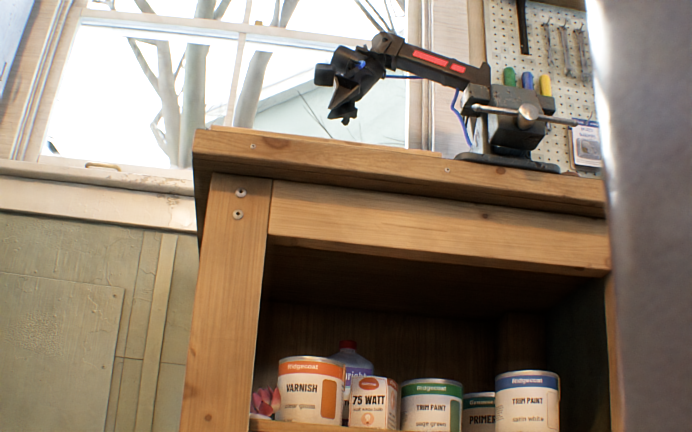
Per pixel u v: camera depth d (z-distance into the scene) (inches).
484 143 44.96
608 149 12.81
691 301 9.64
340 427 40.30
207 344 38.70
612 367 42.67
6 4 62.28
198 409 37.20
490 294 59.42
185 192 66.46
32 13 72.49
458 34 79.63
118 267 63.80
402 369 62.99
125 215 65.20
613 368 42.52
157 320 62.25
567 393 56.49
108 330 61.11
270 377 60.94
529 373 46.99
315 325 63.43
